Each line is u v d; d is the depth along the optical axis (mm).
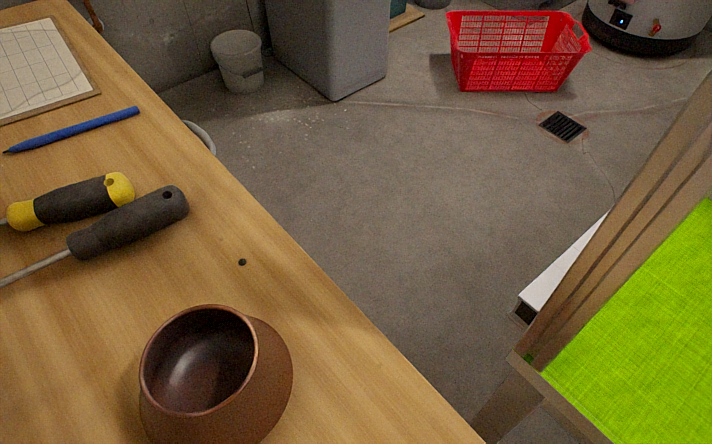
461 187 1660
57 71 563
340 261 1447
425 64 2151
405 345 1278
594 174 1720
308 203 1594
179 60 1939
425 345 1279
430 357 1258
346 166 1712
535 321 349
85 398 325
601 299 282
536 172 1718
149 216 397
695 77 2140
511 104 1975
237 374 331
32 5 669
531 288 438
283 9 1834
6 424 314
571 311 320
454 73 2110
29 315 364
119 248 405
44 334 354
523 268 1447
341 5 1628
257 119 1871
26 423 314
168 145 490
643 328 411
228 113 1891
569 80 2100
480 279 1418
